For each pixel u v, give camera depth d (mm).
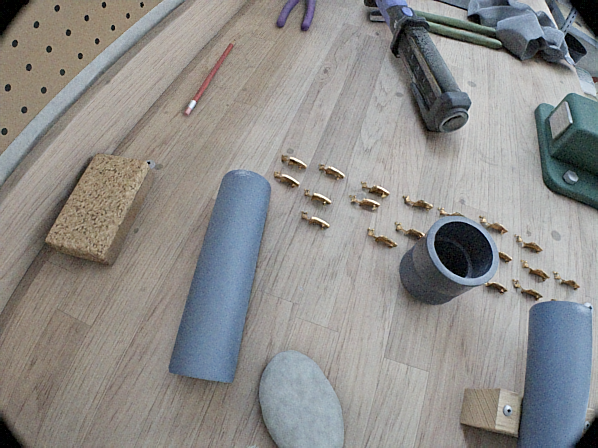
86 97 292
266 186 291
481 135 392
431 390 249
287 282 287
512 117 415
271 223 315
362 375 253
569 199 353
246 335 263
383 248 308
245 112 386
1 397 219
